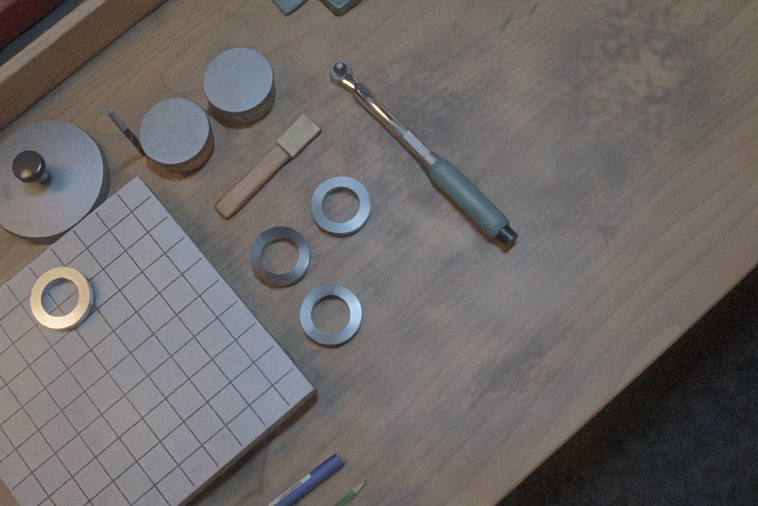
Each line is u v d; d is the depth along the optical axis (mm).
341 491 835
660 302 858
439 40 950
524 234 886
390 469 836
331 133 931
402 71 944
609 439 1653
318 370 867
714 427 1643
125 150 944
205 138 899
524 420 839
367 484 834
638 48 930
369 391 857
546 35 942
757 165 886
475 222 875
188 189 927
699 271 863
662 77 919
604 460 1644
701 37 928
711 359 1677
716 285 858
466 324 867
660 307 857
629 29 937
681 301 857
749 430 1637
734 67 916
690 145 898
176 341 834
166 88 960
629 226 880
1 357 843
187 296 845
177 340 834
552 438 832
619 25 939
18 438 821
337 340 859
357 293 884
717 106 906
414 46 950
